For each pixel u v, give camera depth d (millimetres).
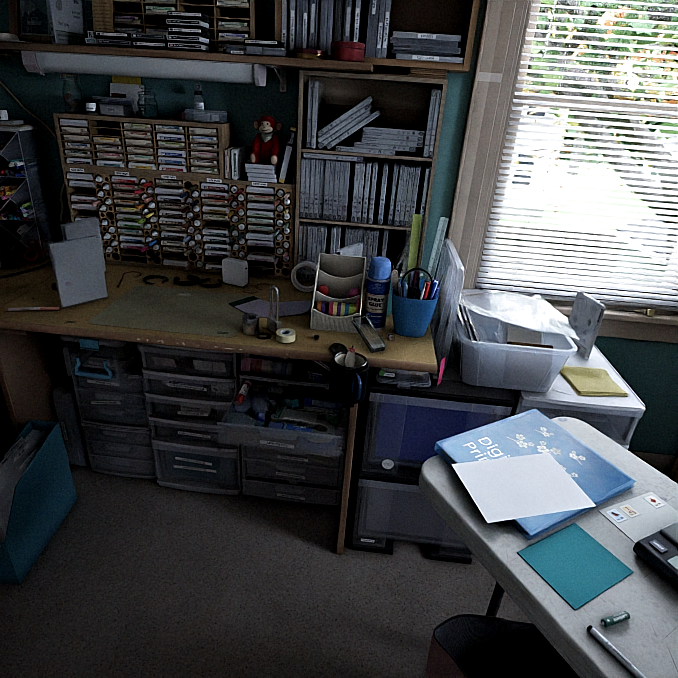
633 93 1489
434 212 1684
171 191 1590
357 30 1346
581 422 1101
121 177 1600
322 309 1338
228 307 1454
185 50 1320
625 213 1648
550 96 1506
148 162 1567
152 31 1407
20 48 1352
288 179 1641
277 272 1693
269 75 1546
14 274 1577
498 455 951
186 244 1673
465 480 883
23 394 1590
